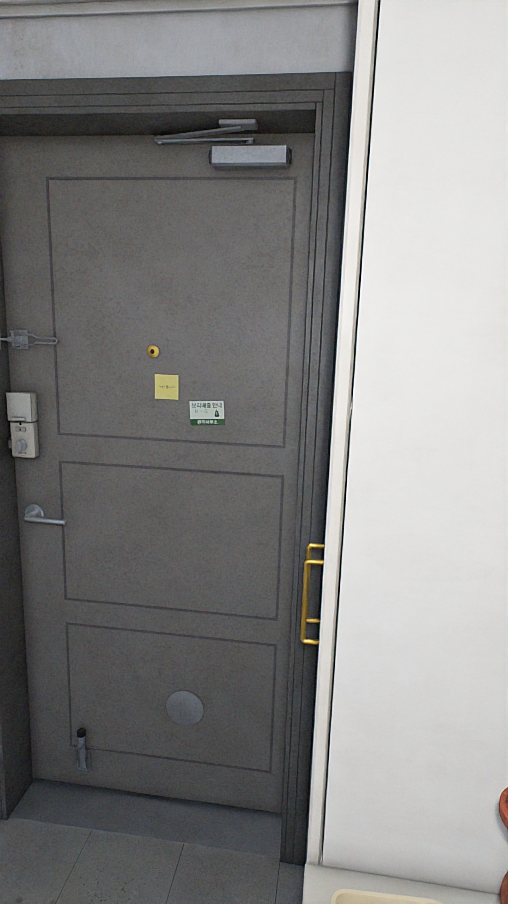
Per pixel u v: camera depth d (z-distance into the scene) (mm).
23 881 1642
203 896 1613
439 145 548
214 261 1545
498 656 645
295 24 1270
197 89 1314
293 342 1560
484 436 598
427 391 597
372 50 544
